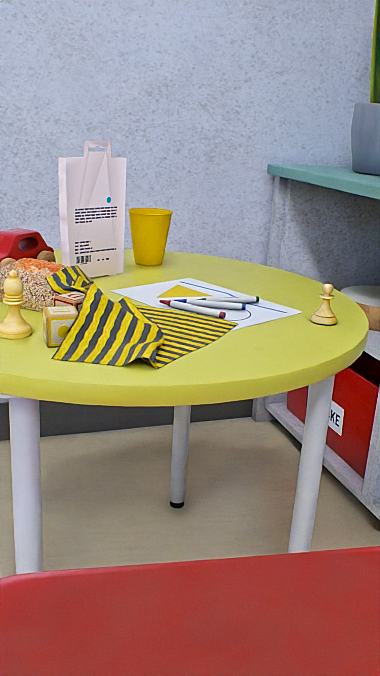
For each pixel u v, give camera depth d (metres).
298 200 1.454
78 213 0.892
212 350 0.682
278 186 1.448
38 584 0.228
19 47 1.227
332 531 1.210
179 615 0.249
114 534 1.164
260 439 1.547
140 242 1.025
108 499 1.269
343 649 0.276
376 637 0.276
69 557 1.095
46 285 0.761
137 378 0.598
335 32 1.417
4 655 0.237
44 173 1.317
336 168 1.440
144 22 1.285
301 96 1.439
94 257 0.931
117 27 1.272
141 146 1.362
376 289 1.421
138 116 1.340
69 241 0.895
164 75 1.330
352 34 1.431
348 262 1.548
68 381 0.584
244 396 0.617
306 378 0.656
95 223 0.916
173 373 0.615
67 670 0.249
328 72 1.441
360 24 1.429
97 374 0.601
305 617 0.264
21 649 0.238
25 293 0.768
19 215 1.327
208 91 1.370
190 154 1.401
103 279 0.940
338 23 1.412
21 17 1.211
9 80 1.240
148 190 1.397
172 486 1.242
